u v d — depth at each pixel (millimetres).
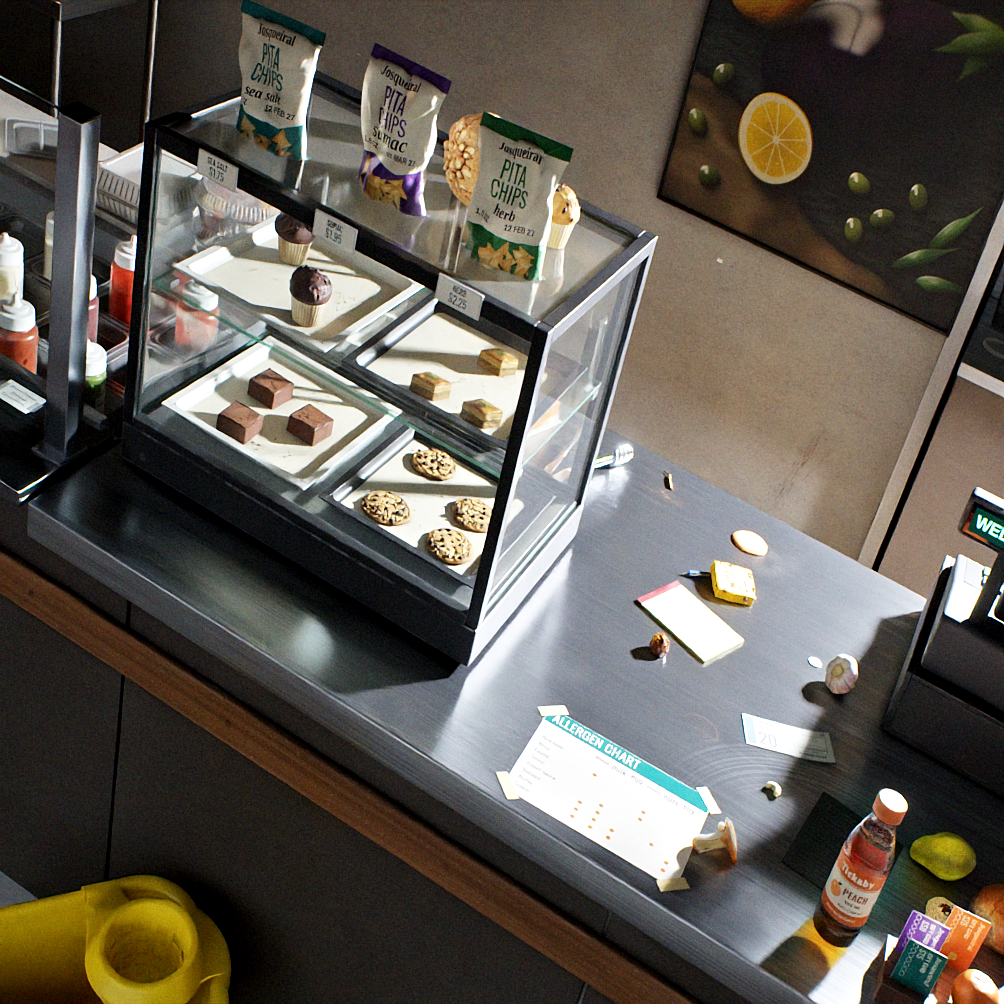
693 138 3917
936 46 3531
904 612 2598
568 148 1899
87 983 2428
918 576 3873
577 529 2535
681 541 2591
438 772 1997
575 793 2013
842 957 1903
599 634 2314
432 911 2182
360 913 2264
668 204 4046
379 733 2024
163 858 2459
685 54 3861
